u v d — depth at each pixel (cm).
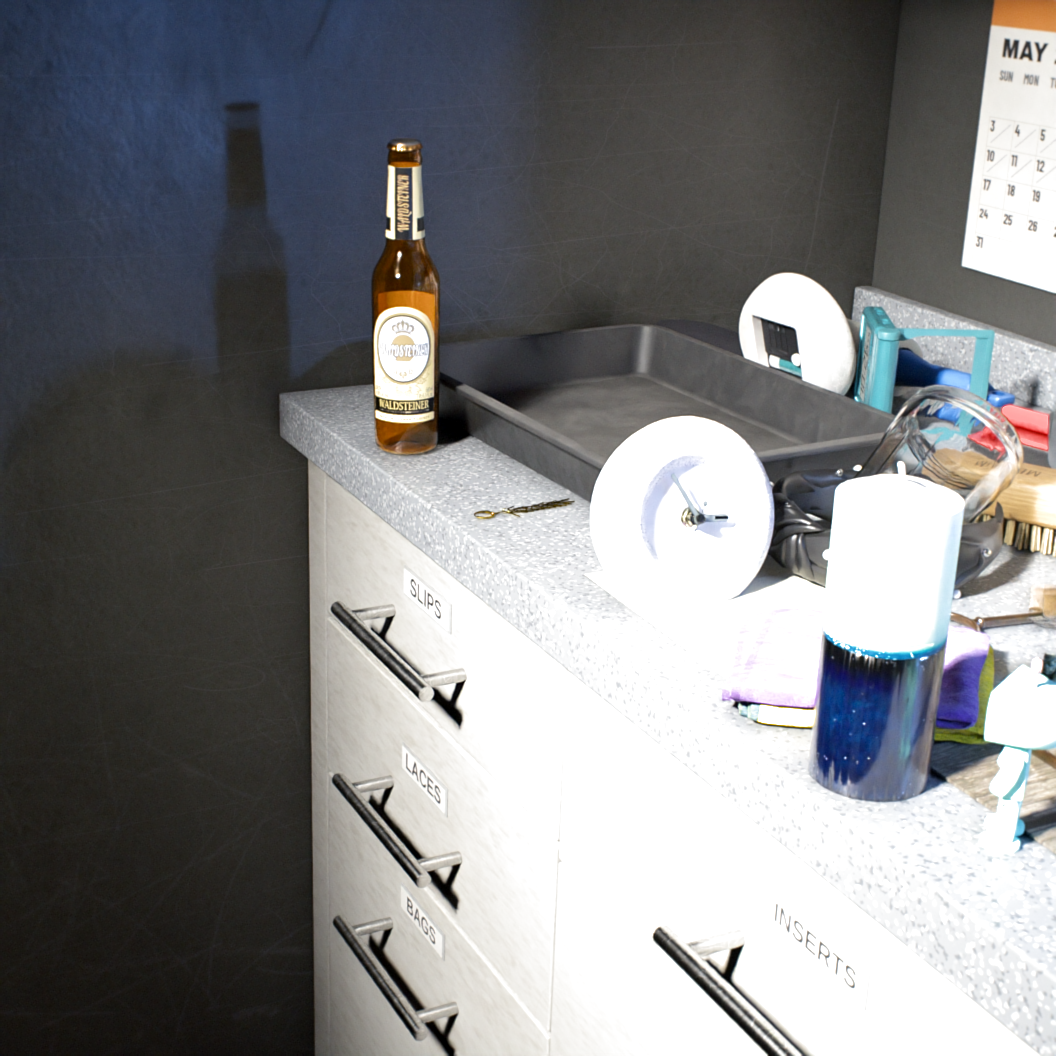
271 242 138.5
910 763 80.2
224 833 154.7
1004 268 150.0
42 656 141.2
